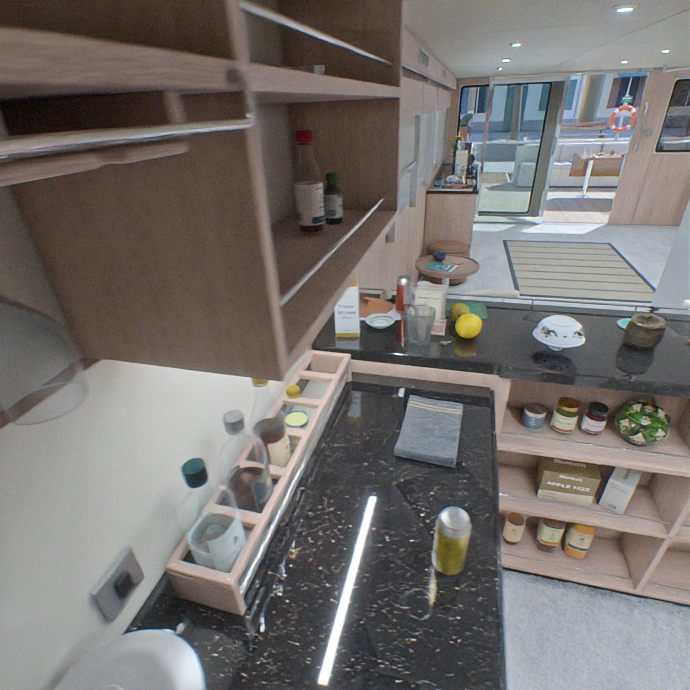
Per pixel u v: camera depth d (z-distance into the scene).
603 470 1.512
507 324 1.369
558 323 1.163
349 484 0.922
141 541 0.632
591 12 1.565
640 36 2.255
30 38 0.153
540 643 1.442
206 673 0.619
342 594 0.713
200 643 0.655
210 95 0.301
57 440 0.475
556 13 1.565
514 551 1.645
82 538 0.523
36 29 0.309
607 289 4.031
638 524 1.360
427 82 3.465
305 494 0.903
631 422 1.246
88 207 0.379
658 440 1.224
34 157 0.181
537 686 1.335
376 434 1.058
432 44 2.260
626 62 4.090
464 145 6.821
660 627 1.465
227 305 0.395
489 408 1.127
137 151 0.224
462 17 1.570
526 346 1.243
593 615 1.512
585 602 1.553
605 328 1.318
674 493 1.312
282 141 0.943
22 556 0.448
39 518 0.463
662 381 1.063
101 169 0.356
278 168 0.938
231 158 0.321
